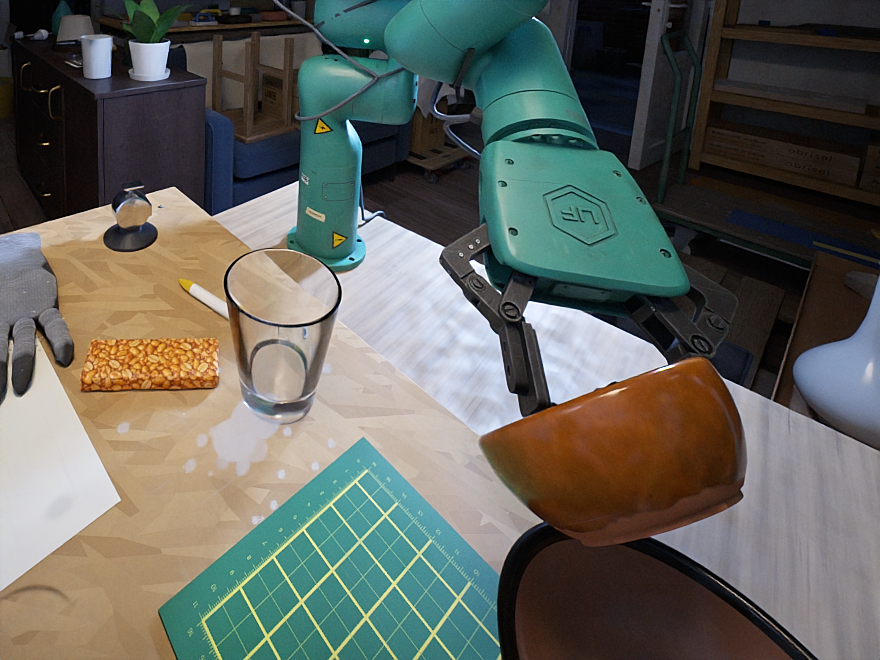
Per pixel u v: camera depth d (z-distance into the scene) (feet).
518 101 1.205
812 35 8.499
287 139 7.060
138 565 0.942
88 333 1.531
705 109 9.696
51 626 0.853
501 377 1.710
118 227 2.091
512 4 1.175
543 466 0.677
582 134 1.150
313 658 0.813
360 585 0.911
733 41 10.292
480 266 2.357
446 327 1.946
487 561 0.961
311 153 2.313
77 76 5.606
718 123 10.069
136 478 1.102
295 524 1.009
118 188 5.208
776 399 3.499
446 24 1.284
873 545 1.226
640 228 0.961
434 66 1.366
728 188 8.998
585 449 0.649
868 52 8.881
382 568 0.938
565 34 12.980
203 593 0.894
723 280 5.611
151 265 1.886
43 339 1.503
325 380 1.376
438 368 1.743
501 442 0.729
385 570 0.935
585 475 0.645
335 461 1.139
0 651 0.821
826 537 1.241
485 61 1.355
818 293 4.706
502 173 1.091
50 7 30.538
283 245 2.497
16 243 1.933
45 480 1.093
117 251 1.972
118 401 1.295
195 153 5.747
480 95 1.337
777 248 5.677
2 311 1.523
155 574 0.929
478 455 1.172
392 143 8.507
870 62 8.869
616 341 1.893
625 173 1.058
